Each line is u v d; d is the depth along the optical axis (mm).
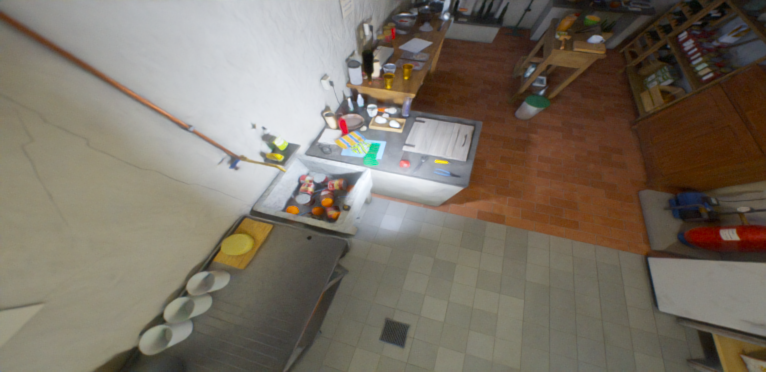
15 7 348
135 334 754
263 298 874
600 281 1631
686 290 1404
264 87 887
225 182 879
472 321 1508
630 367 1375
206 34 619
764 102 1493
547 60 2021
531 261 1708
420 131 1448
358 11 1378
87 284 572
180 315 812
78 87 438
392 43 1861
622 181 2075
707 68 1977
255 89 848
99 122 484
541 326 1491
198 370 761
